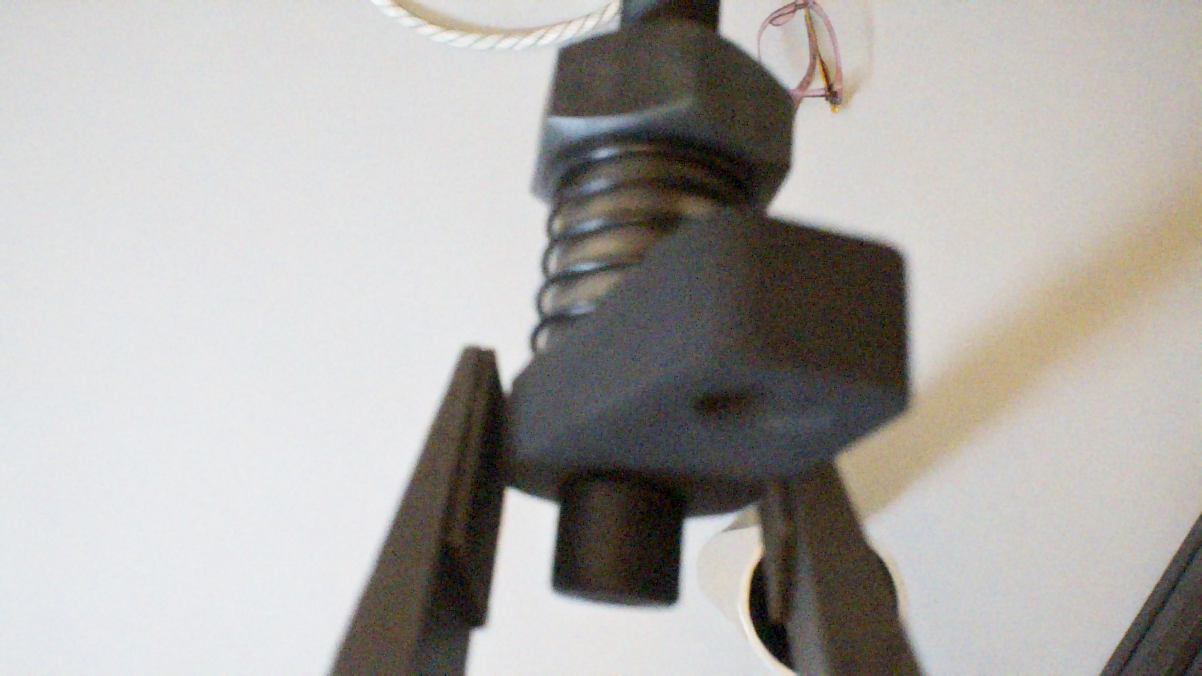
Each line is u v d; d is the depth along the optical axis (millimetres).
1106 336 469
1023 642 437
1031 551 447
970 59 512
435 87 536
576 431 86
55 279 526
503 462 104
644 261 78
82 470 497
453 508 96
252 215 526
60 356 514
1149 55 504
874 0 526
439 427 105
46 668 473
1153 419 457
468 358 115
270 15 558
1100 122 497
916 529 454
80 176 541
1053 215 487
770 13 530
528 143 522
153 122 546
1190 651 407
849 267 69
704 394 71
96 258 527
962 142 501
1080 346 469
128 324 516
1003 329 474
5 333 521
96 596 480
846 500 90
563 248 116
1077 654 434
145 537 485
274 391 499
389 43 546
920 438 464
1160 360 464
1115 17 511
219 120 543
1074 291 476
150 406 503
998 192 492
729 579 248
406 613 84
